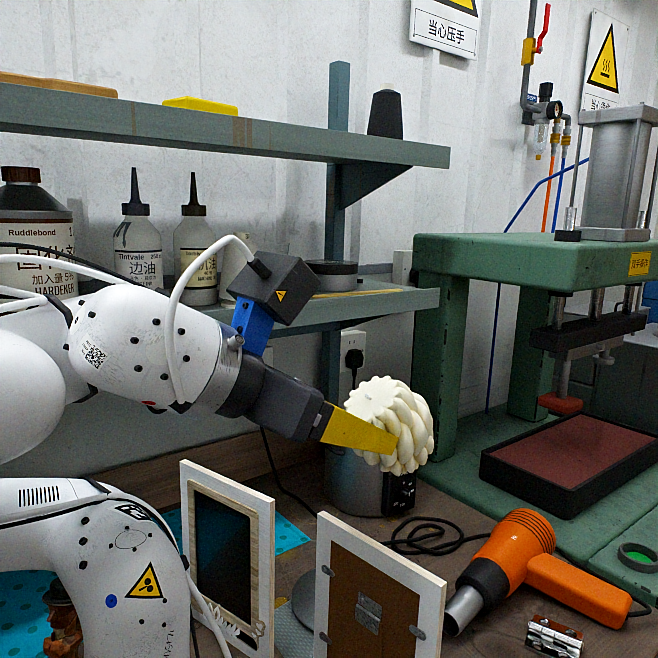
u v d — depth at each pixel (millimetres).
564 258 868
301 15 1008
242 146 688
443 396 1139
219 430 1053
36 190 627
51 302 379
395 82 1182
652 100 1925
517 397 1442
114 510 436
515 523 809
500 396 1672
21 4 739
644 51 1850
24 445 304
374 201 1212
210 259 775
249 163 1000
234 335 384
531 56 1341
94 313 336
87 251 842
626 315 1163
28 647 660
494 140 1436
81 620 384
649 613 724
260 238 1046
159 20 854
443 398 1140
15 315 372
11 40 739
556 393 1066
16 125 631
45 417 306
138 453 956
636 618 738
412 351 1297
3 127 652
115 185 861
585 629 716
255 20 953
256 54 967
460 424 1396
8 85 522
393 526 937
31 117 539
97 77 814
